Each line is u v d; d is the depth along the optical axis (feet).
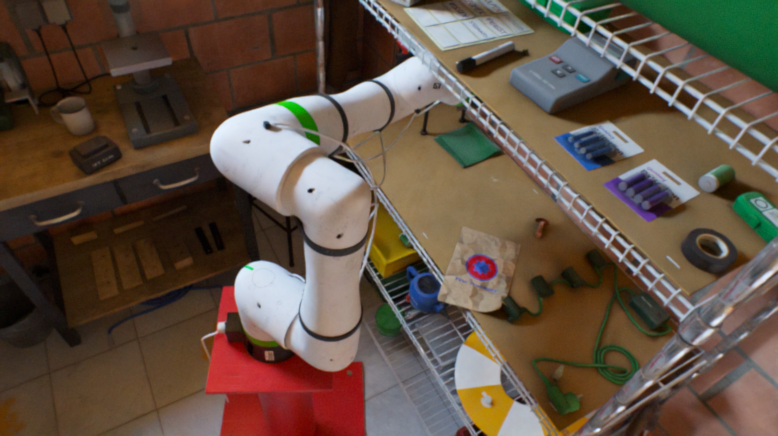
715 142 2.776
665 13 1.934
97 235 7.094
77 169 4.915
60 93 5.646
